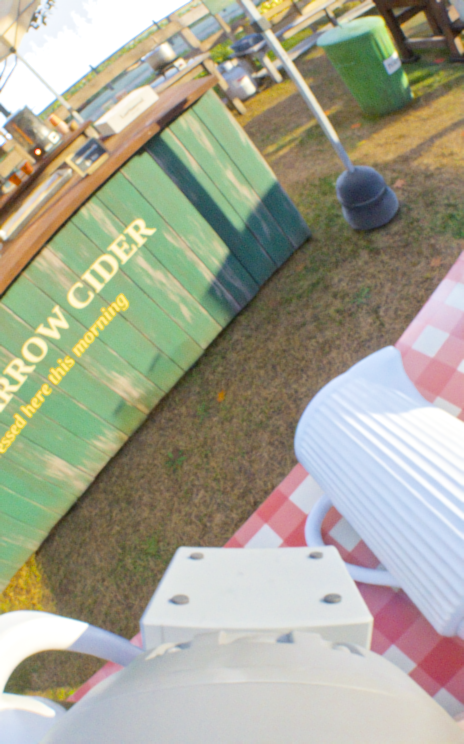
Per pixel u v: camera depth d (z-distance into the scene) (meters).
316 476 0.326
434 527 0.220
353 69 2.200
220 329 2.035
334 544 0.356
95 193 1.494
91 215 1.522
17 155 3.945
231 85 3.694
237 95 3.781
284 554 0.190
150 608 0.134
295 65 3.927
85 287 1.624
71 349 1.690
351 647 0.090
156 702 0.060
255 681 0.064
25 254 1.404
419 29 3.077
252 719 0.052
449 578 0.203
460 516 0.212
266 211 1.910
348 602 0.136
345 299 1.763
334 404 0.315
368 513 0.265
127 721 0.055
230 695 0.060
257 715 0.053
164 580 0.160
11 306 1.492
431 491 0.231
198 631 0.125
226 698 0.059
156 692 0.064
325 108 2.911
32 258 1.467
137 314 1.788
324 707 0.056
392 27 2.512
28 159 3.424
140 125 1.548
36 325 1.574
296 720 0.052
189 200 1.705
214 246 1.849
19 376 1.609
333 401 0.317
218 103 1.578
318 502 0.358
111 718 0.057
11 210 3.049
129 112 1.704
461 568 0.199
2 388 1.587
